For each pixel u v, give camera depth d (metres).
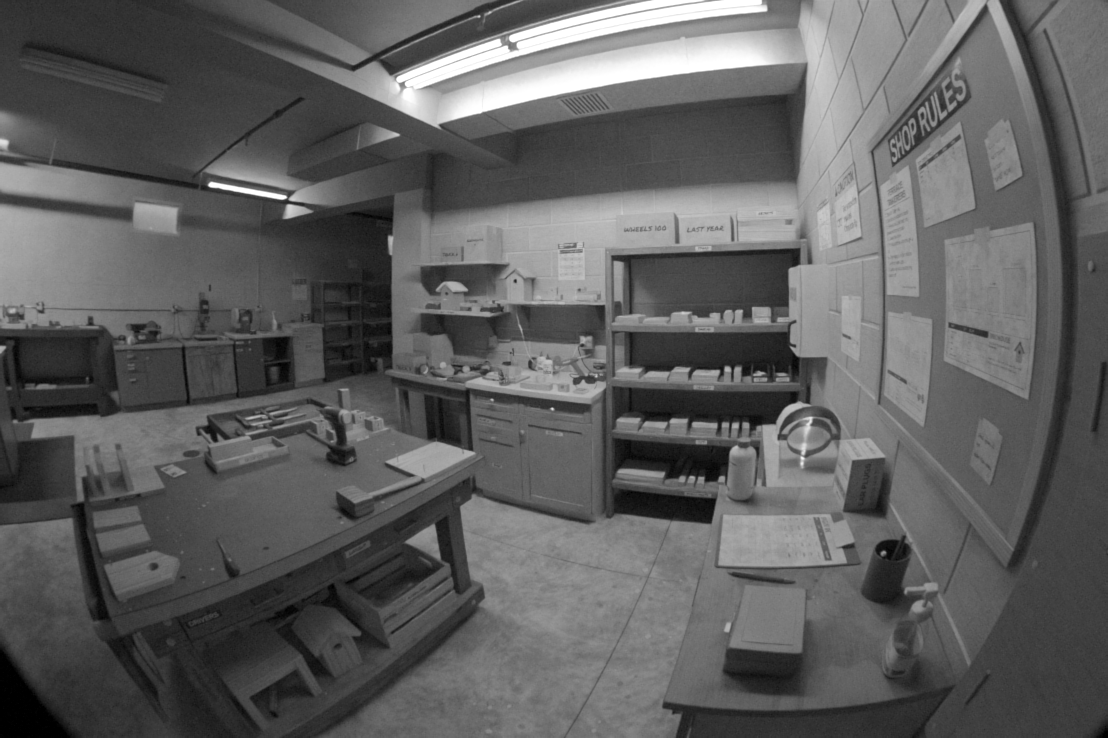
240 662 0.483
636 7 1.541
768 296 2.541
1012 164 0.317
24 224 1.356
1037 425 0.239
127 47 1.024
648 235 2.449
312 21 1.463
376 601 1.203
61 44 0.638
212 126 2.273
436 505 1.304
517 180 3.315
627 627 1.347
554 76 2.099
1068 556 0.081
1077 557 0.071
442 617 1.198
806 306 1.678
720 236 2.279
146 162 2.564
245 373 4.094
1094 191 0.176
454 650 1.138
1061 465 0.132
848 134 1.154
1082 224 0.199
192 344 3.388
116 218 2.709
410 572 1.426
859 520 0.705
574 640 1.268
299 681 0.627
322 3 1.356
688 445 2.673
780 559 0.638
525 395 2.469
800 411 1.181
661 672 1.045
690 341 2.721
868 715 0.218
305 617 0.813
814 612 0.458
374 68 1.894
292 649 0.644
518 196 3.301
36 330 1.338
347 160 2.943
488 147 2.946
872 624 0.377
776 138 2.564
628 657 1.151
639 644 1.228
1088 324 0.133
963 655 0.197
